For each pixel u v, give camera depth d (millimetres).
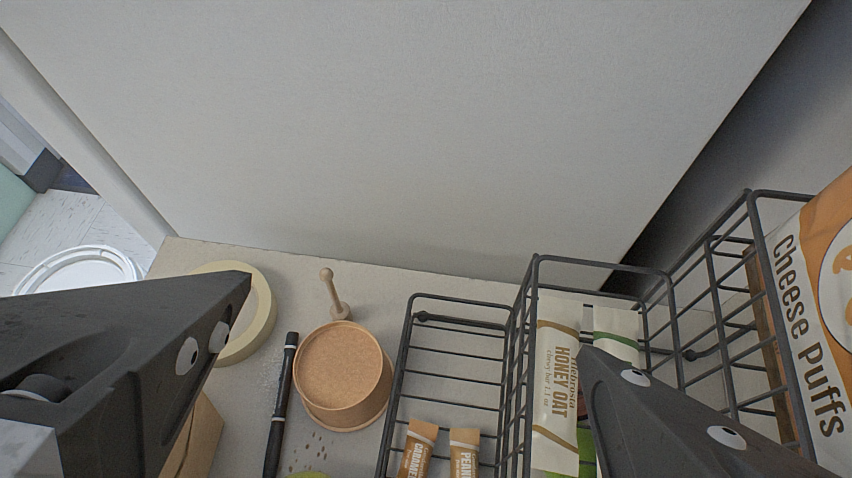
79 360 64
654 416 87
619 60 342
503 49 349
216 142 494
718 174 574
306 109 433
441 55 361
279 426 429
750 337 428
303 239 647
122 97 457
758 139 502
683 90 355
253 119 455
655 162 423
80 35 398
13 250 1554
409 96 401
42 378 54
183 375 79
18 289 1194
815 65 430
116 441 62
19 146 1557
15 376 55
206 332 86
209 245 536
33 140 1601
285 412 438
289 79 405
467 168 469
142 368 63
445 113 411
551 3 314
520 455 428
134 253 1552
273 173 526
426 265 657
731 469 77
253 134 474
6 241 1571
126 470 67
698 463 74
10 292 1479
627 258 851
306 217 596
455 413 446
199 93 436
